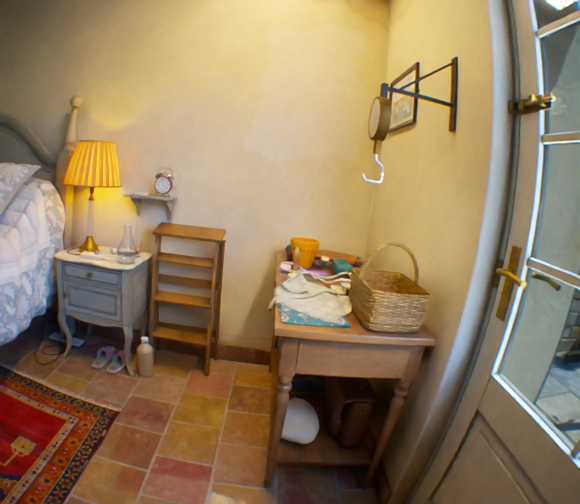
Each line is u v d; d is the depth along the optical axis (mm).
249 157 1989
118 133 1947
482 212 859
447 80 1088
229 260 2094
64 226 1910
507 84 782
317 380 1655
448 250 1048
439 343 1010
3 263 1330
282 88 1917
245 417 1633
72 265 1699
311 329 990
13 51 1788
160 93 1909
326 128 1962
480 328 907
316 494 1141
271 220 2054
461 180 993
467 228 938
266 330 2175
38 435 1088
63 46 1814
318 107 1939
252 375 2058
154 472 1129
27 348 1743
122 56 1854
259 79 1906
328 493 1149
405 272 1406
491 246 866
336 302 1191
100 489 943
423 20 1280
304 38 1858
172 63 1876
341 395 1214
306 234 2070
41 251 1678
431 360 1040
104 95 1899
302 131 1964
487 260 873
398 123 1642
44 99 1883
